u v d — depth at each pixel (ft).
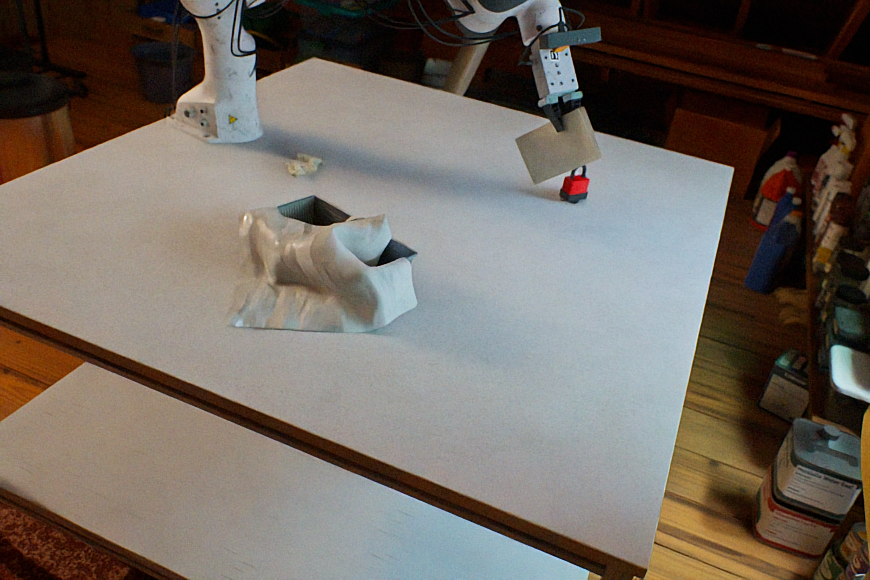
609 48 12.121
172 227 4.542
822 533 5.839
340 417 3.359
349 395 3.489
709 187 6.189
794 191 10.452
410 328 3.994
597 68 14.636
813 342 7.421
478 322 4.123
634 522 3.071
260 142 5.766
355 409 3.416
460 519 4.924
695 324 4.397
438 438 3.329
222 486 4.895
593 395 3.723
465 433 3.378
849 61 12.965
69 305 3.778
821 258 8.514
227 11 5.133
